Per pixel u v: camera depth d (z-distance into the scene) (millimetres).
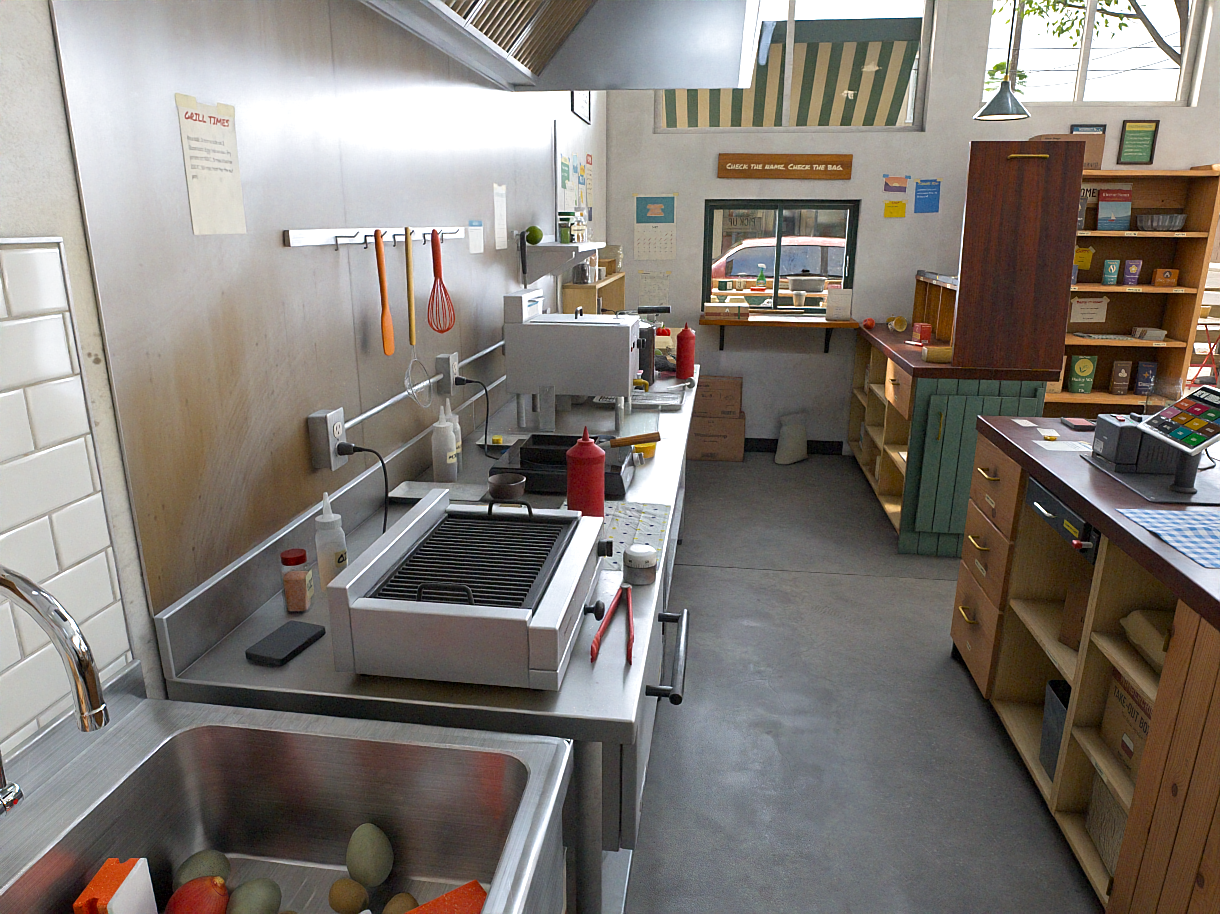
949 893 1928
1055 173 3438
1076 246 5031
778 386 5551
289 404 1494
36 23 911
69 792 935
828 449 5619
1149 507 1849
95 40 992
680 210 5322
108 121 1021
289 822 1090
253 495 1388
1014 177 3463
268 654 1220
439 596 1182
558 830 998
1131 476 2059
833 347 5428
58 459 968
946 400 3654
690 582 3621
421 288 2126
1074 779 2014
